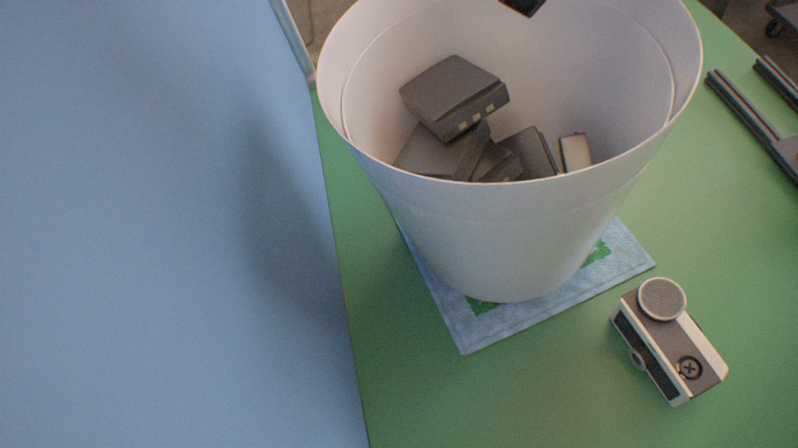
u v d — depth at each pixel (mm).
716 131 553
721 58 616
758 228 474
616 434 406
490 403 448
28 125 141
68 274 143
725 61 611
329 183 654
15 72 139
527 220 290
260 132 415
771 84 566
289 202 440
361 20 390
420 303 523
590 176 248
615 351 446
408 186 284
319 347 394
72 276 144
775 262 450
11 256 121
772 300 431
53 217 143
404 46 439
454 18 438
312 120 715
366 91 422
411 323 512
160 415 167
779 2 1546
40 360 121
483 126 410
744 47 618
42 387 118
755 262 456
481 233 315
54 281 136
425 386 472
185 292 213
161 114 239
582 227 324
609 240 506
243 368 246
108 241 168
